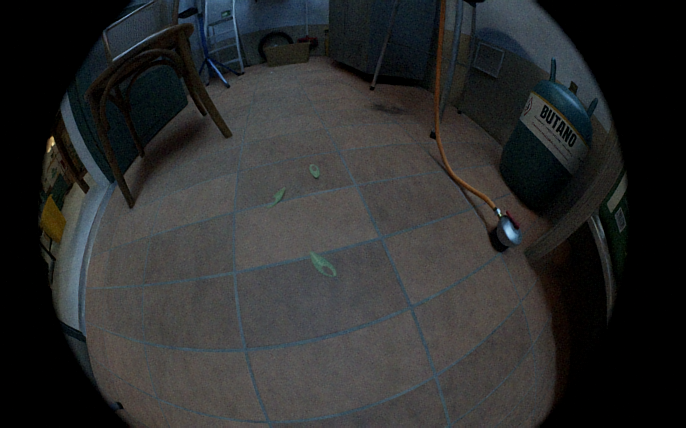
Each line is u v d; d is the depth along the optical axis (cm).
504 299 24.8
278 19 128.9
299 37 159.9
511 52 29.4
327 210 37.3
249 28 127.2
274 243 32.8
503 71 41.3
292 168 44.5
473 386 15.6
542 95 18.6
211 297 25.9
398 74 90.2
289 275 29.4
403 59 80.9
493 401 11.4
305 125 57.8
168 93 67.7
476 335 21.8
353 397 17.8
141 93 44.7
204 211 36.6
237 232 33.8
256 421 13.6
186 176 44.1
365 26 64.3
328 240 33.4
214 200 38.5
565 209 29.2
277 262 30.7
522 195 40.2
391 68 86.1
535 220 36.8
